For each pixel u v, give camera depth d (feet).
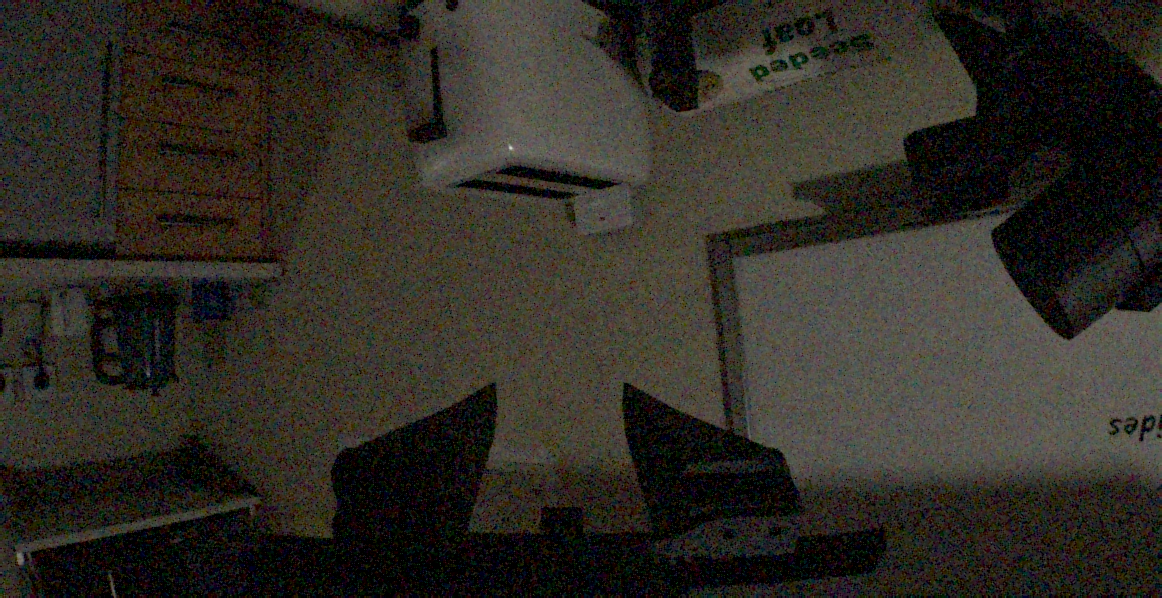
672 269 2.751
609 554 0.469
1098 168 0.786
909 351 2.155
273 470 4.669
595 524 2.964
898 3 1.714
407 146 3.733
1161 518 1.627
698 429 0.615
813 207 2.404
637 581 0.458
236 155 4.462
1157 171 0.723
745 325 2.517
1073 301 0.781
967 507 2.014
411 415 3.702
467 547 0.522
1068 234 0.784
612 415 2.917
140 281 3.907
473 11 1.895
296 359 4.431
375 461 0.539
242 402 4.945
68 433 4.657
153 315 4.640
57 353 4.683
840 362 2.299
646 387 2.818
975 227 2.025
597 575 0.446
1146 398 1.685
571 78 2.052
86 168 3.461
